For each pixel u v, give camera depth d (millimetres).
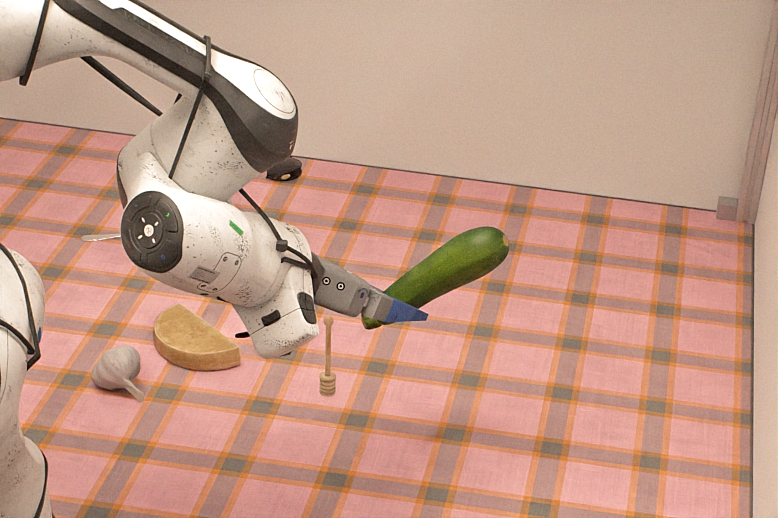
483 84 2250
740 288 2128
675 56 2182
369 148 2339
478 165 2329
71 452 1714
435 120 2295
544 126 2275
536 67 2222
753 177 2251
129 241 1306
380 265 2107
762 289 1996
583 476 1747
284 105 1334
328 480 1706
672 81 2205
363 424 1798
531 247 2180
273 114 1320
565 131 2275
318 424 1792
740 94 2202
